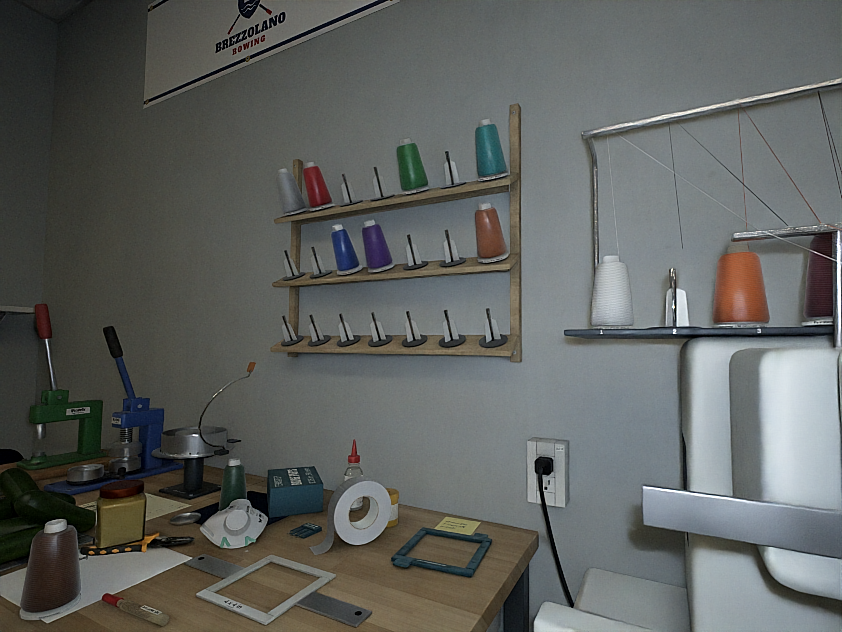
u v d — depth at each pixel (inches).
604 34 35.12
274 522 35.74
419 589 26.01
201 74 58.69
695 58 32.07
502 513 36.72
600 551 33.12
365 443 43.42
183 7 61.43
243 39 55.16
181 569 28.08
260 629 22.19
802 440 12.28
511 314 36.53
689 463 20.54
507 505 36.57
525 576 33.14
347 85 47.08
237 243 53.68
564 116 36.22
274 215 51.03
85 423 52.80
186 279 57.85
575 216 35.36
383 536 33.28
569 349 34.99
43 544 23.24
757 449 13.59
